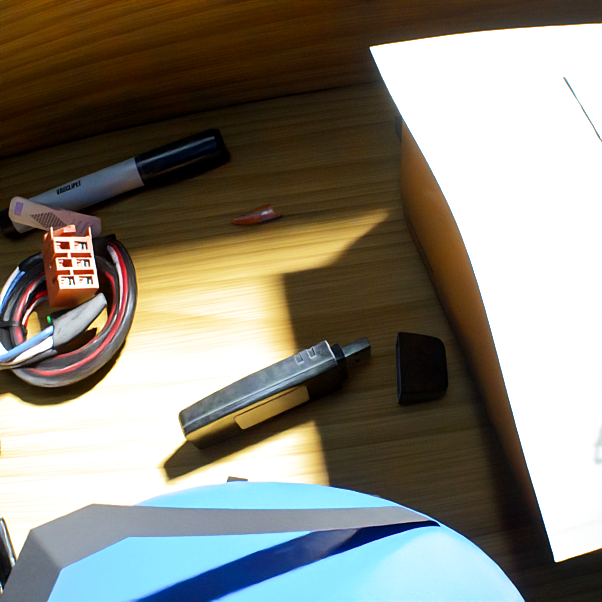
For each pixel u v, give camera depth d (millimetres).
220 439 216
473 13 280
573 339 125
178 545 58
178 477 215
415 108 175
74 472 221
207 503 68
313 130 305
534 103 156
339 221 270
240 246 270
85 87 295
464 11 279
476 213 151
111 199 298
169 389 236
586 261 130
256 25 277
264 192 285
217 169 298
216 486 75
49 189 310
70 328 234
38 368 240
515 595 64
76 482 218
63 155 324
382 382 226
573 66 162
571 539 106
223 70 300
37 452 227
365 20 281
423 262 250
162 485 214
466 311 202
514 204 147
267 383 202
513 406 123
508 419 186
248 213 275
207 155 288
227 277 261
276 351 239
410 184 232
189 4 260
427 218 220
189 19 268
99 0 250
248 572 52
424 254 243
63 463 223
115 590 50
